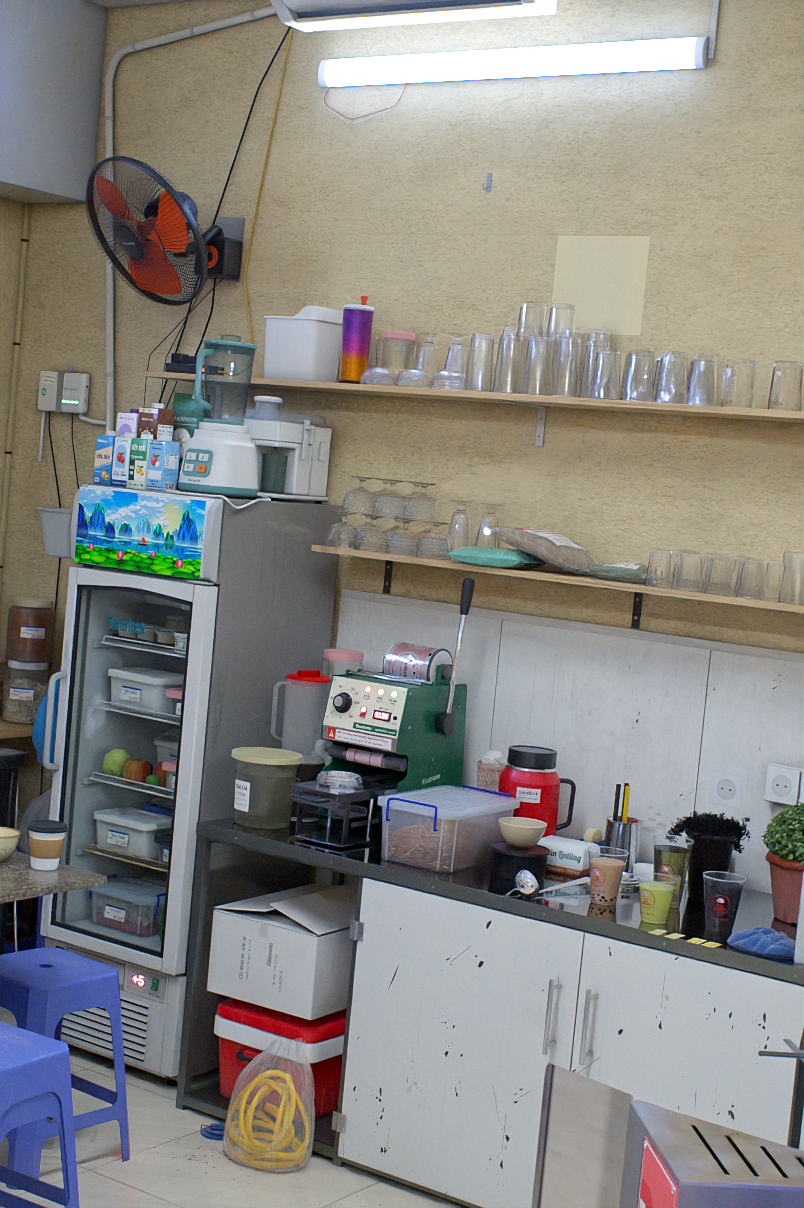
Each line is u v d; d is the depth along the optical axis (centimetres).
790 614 453.9
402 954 441.6
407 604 517.0
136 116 575.4
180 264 540.6
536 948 420.5
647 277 475.5
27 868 414.3
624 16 478.7
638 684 476.3
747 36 459.4
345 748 480.6
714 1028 395.6
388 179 521.3
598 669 482.9
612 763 480.7
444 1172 435.2
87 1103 482.3
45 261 598.2
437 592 512.8
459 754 491.0
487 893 428.4
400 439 519.5
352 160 528.4
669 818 471.6
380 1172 447.6
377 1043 445.9
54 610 595.8
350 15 502.3
